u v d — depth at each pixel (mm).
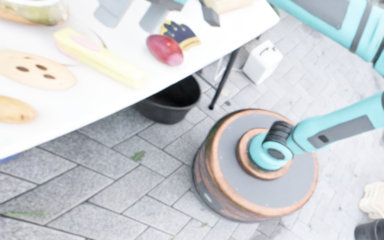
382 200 1877
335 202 1842
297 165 1120
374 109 570
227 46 673
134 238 969
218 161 857
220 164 857
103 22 390
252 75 1501
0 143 378
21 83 408
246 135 914
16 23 427
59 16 425
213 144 861
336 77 2323
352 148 2205
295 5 403
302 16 417
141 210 998
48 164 886
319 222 1666
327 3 399
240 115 971
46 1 401
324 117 686
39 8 400
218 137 880
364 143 2385
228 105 1389
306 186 1127
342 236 1802
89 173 936
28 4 391
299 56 1984
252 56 1384
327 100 2113
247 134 918
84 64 458
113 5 379
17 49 418
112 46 492
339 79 2350
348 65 2553
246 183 909
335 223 1781
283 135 792
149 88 511
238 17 729
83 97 443
